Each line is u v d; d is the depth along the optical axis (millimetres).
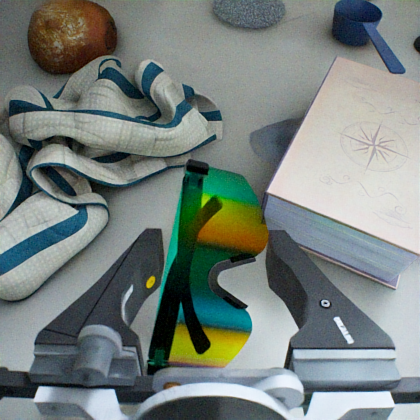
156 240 196
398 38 450
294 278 176
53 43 372
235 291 271
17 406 228
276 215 272
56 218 257
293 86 395
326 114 293
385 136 281
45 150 272
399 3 499
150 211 308
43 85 395
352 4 441
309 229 266
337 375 134
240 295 270
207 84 396
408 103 302
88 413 127
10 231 242
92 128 275
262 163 336
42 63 389
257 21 441
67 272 278
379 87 312
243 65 414
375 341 143
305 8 484
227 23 461
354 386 135
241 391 112
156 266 193
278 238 198
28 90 286
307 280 171
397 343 251
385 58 371
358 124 287
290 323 259
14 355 245
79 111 272
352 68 326
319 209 244
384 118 292
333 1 496
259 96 386
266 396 115
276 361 245
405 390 134
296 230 275
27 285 256
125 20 465
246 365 244
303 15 474
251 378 119
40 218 253
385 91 310
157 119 328
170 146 307
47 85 395
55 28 369
